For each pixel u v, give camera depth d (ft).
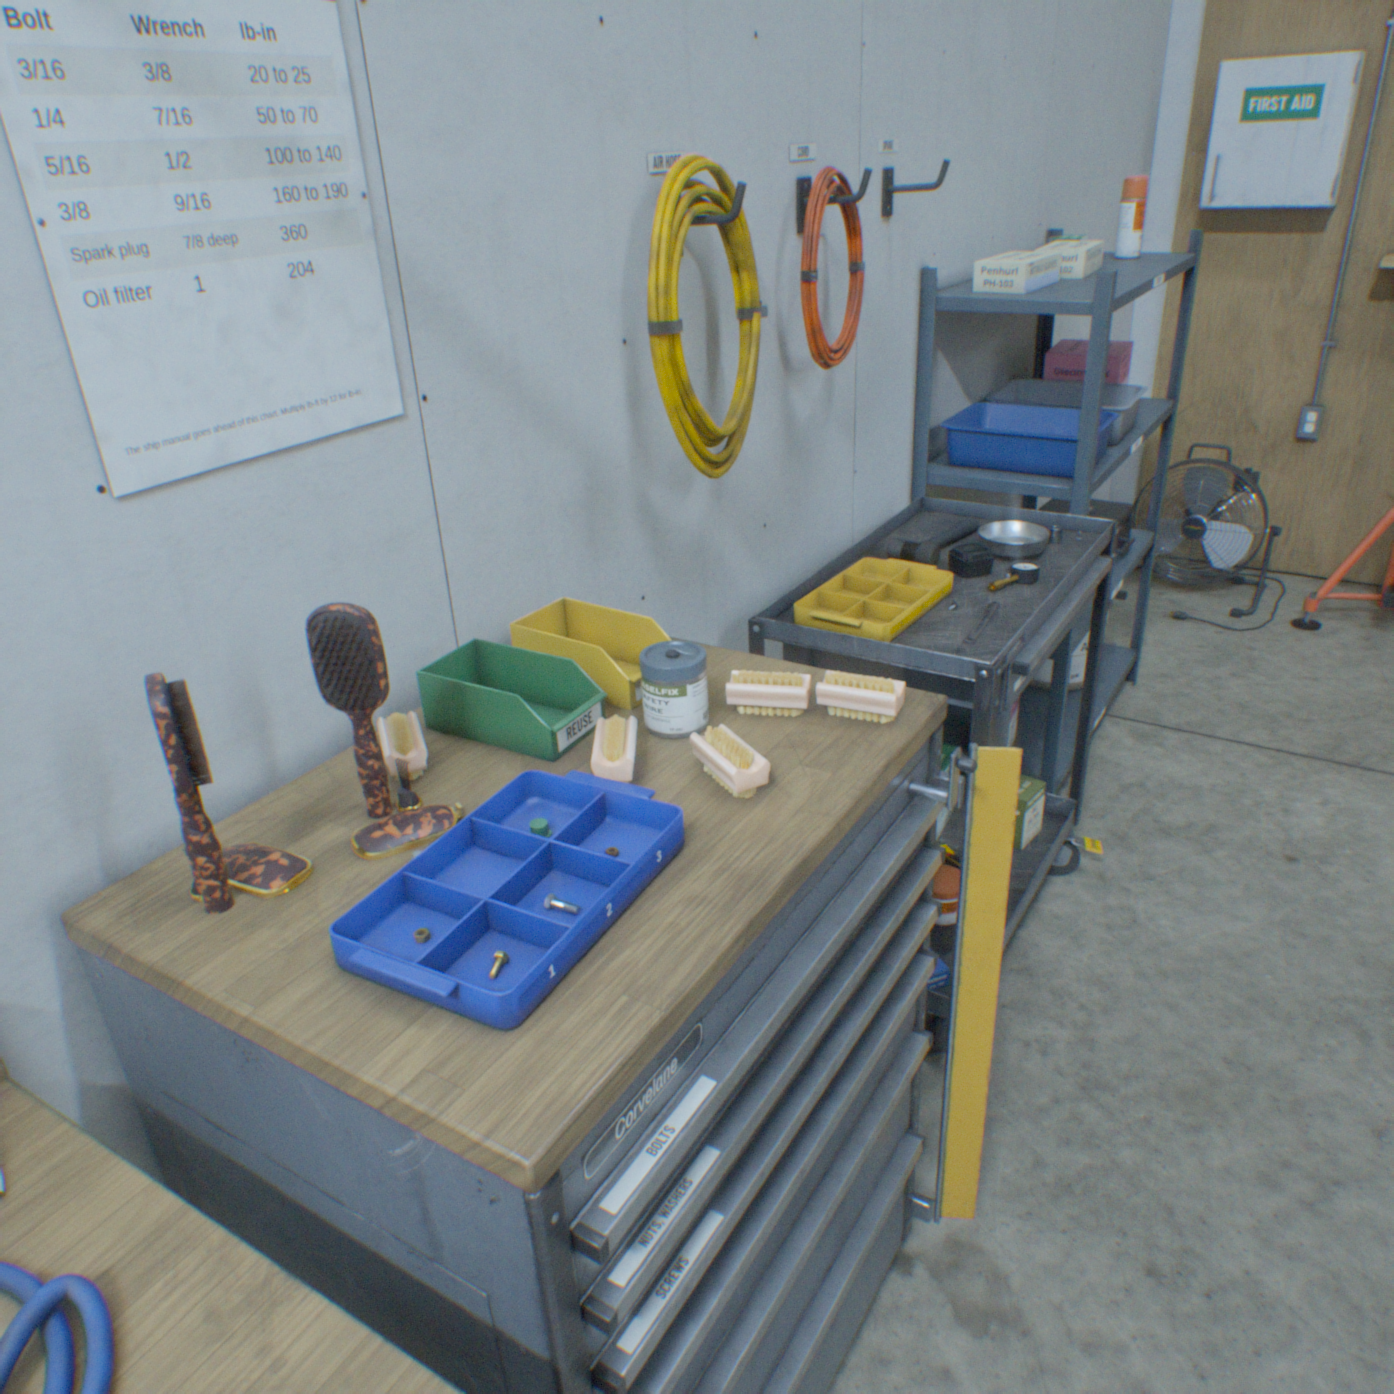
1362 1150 6.430
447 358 4.305
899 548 7.325
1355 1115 6.656
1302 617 13.222
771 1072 3.489
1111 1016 7.476
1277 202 12.385
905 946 4.420
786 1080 3.511
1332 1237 5.943
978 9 7.999
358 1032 2.827
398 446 4.183
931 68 7.524
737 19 5.488
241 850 3.496
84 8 2.931
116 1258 2.735
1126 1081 6.966
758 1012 3.338
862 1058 4.267
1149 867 8.943
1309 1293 5.667
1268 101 12.054
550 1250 2.600
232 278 3.452
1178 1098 6.828
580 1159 2.673
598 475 5.286
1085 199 11.341
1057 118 10.039
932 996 6.889
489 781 3.921
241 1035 3.002
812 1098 3.770
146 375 3.281
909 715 4.228
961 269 8.771
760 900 3.244
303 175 3.590
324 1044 2.794
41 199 2.938
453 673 4.373
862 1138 4.490
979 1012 5.022
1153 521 11.098
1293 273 13.049
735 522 6.514
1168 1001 7.580
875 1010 4.173
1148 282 8.442
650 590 5.882
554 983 2.925
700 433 5.566
